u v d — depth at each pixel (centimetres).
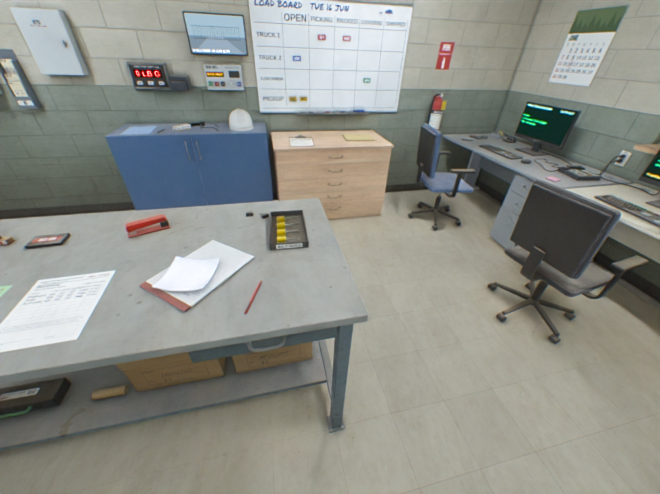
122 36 227.3
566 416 144.9
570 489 120.3
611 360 173.0
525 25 292.0
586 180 224.2
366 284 222.0
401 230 291.4
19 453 124.2
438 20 271.6
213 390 129.8
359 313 81.9
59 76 232.4
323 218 127.4
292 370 139.2
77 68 225.7
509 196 254.8
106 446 127.4
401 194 365.7
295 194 275.5
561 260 152.4
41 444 127.2
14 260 96.2
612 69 230.6
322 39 257.1
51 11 204.9
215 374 133.4
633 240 215.7
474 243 275.9
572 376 163.4
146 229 113.7
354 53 269.9
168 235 111.9
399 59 281.9
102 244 105.4
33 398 118.5
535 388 156.7
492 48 297.5
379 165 278.4
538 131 274.8
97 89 242.7
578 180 222.9
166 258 99.8
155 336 73.1
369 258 250.1
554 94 278.0
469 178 373.1
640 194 204.1
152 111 260.7
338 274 95.9
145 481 117.7
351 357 168.7
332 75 276.4
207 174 260.7
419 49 282.2
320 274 95.5
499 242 271.7
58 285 87.0
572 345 181.1
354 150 263.6
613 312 206.2
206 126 264.0
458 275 234.9
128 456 124.6
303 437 133.1
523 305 195.2
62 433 113.6
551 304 196.6
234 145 251.7
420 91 305.9
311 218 127.0
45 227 113.6
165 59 241.6
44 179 272.1
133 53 234.7
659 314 206.1
